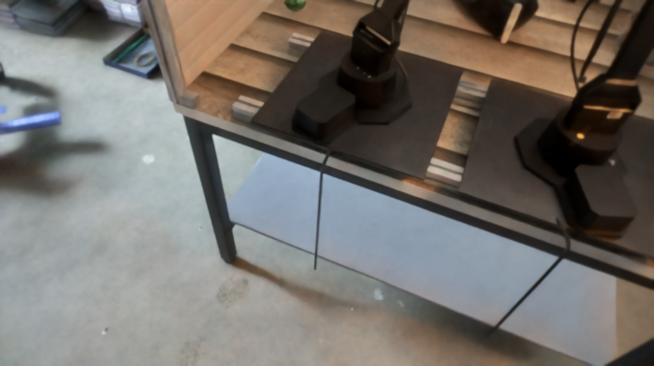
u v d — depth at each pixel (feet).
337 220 4.831
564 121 2.775
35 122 6.264
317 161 3.170
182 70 3.183
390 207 4.974
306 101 2.929
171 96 3.310
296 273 5.253
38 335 4.667
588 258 2.828
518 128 3.113
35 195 5.804
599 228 2.534
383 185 3.119
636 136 3.113
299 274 5.247
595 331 4.159
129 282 5.090
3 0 7.822
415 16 4.288
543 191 2.757
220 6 3.533
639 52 2.361
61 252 5.295
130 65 7.600
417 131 3.049
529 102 3.299
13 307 4.846
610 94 2.517
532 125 3.095
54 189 5.879
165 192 5.927
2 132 6.199
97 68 7.526
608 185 2.575
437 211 3.087
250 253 5.397
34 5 7.959
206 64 3.627
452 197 2.890
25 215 5.602
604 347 4.066
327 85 3.044
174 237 5.493
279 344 4.716
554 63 3.892
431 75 3.456
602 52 4.034
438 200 2.953
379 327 4.881
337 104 2.923
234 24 3.825
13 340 4.624
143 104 7.005
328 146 2.922
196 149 3.759
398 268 4.490
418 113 3.168
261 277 5.201
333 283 5.192
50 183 5.939
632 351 3.547
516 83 3.687
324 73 3.414
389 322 4.922
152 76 7.454
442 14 4.333
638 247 2.523
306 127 2.931
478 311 4.235
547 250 2.926
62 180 5.980
